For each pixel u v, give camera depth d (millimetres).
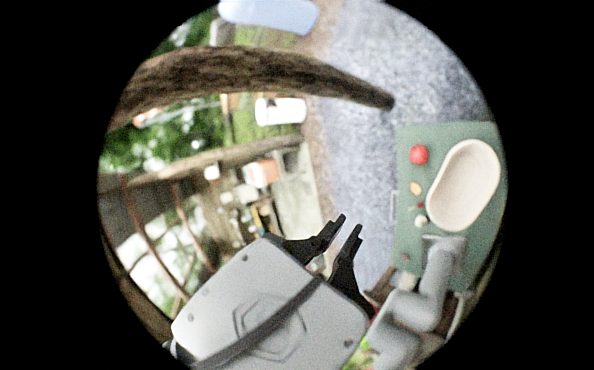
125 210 755
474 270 206
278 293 64
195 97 255
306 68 332
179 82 179
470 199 216
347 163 1378
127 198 724
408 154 385
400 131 380
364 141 1116
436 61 360
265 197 4046
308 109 1566
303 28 913
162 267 978
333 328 51
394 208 1066
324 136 1517
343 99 552
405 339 159
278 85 337
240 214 3926
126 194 714
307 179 2146
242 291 62
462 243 255
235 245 3887
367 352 612
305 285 68
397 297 262
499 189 134
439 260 287
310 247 104
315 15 751
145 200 1185
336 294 66
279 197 3621
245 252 82
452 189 275
